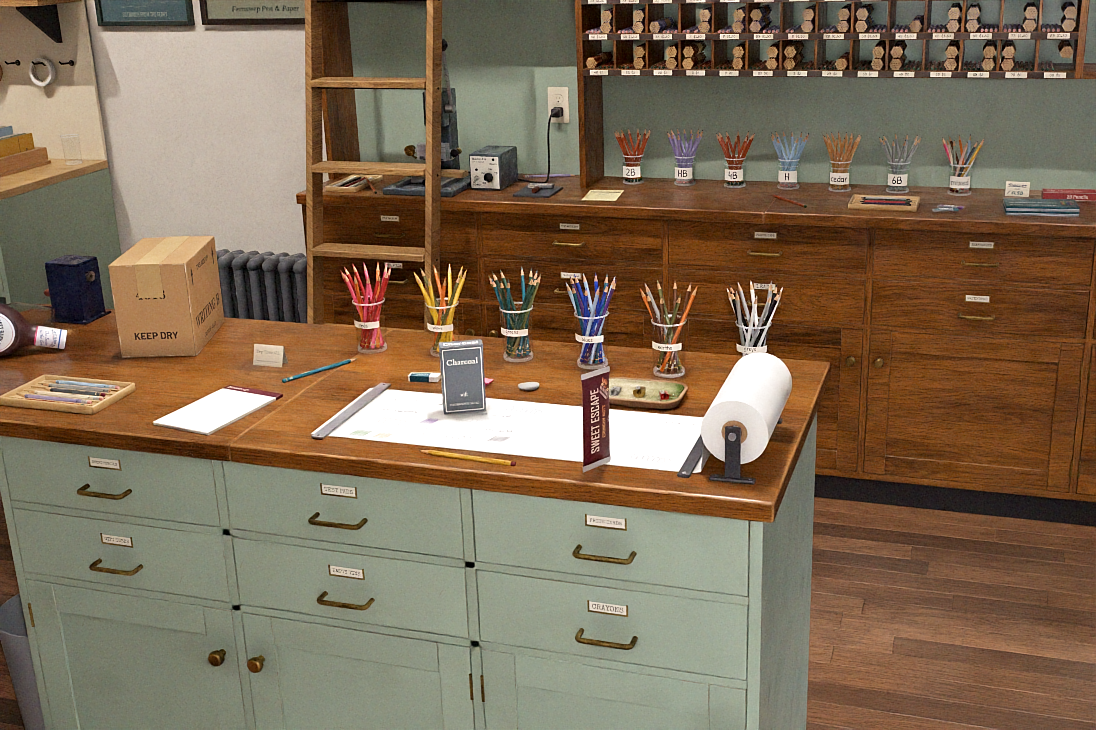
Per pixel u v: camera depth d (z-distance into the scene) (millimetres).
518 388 2416
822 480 3986
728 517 1953
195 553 2340
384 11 4343
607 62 4095
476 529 2132
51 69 4797
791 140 4012
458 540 2150
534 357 2579
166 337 2645
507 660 2197
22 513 2444
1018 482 3763
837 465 3923
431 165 3860
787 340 3847
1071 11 3511
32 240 4545
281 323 2851
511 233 4019
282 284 4605
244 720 2433
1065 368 3617
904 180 3870
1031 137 3827
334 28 4303
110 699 2538
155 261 2611
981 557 3613
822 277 3753
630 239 3902
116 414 2357
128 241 5011
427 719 2302
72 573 2453
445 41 4028
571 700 2190
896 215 3620
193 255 2653
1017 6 3727
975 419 3751
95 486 2365
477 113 4354
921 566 3577
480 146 4388
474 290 4122
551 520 2081
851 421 3864
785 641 2317
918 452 3837
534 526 2095
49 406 2385
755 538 1976
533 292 2529
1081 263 3514
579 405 2323
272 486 2237
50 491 2404
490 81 4303
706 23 3822
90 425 2310
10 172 4663
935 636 3237
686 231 3838
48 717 2600
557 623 2140
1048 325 3594
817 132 4019
